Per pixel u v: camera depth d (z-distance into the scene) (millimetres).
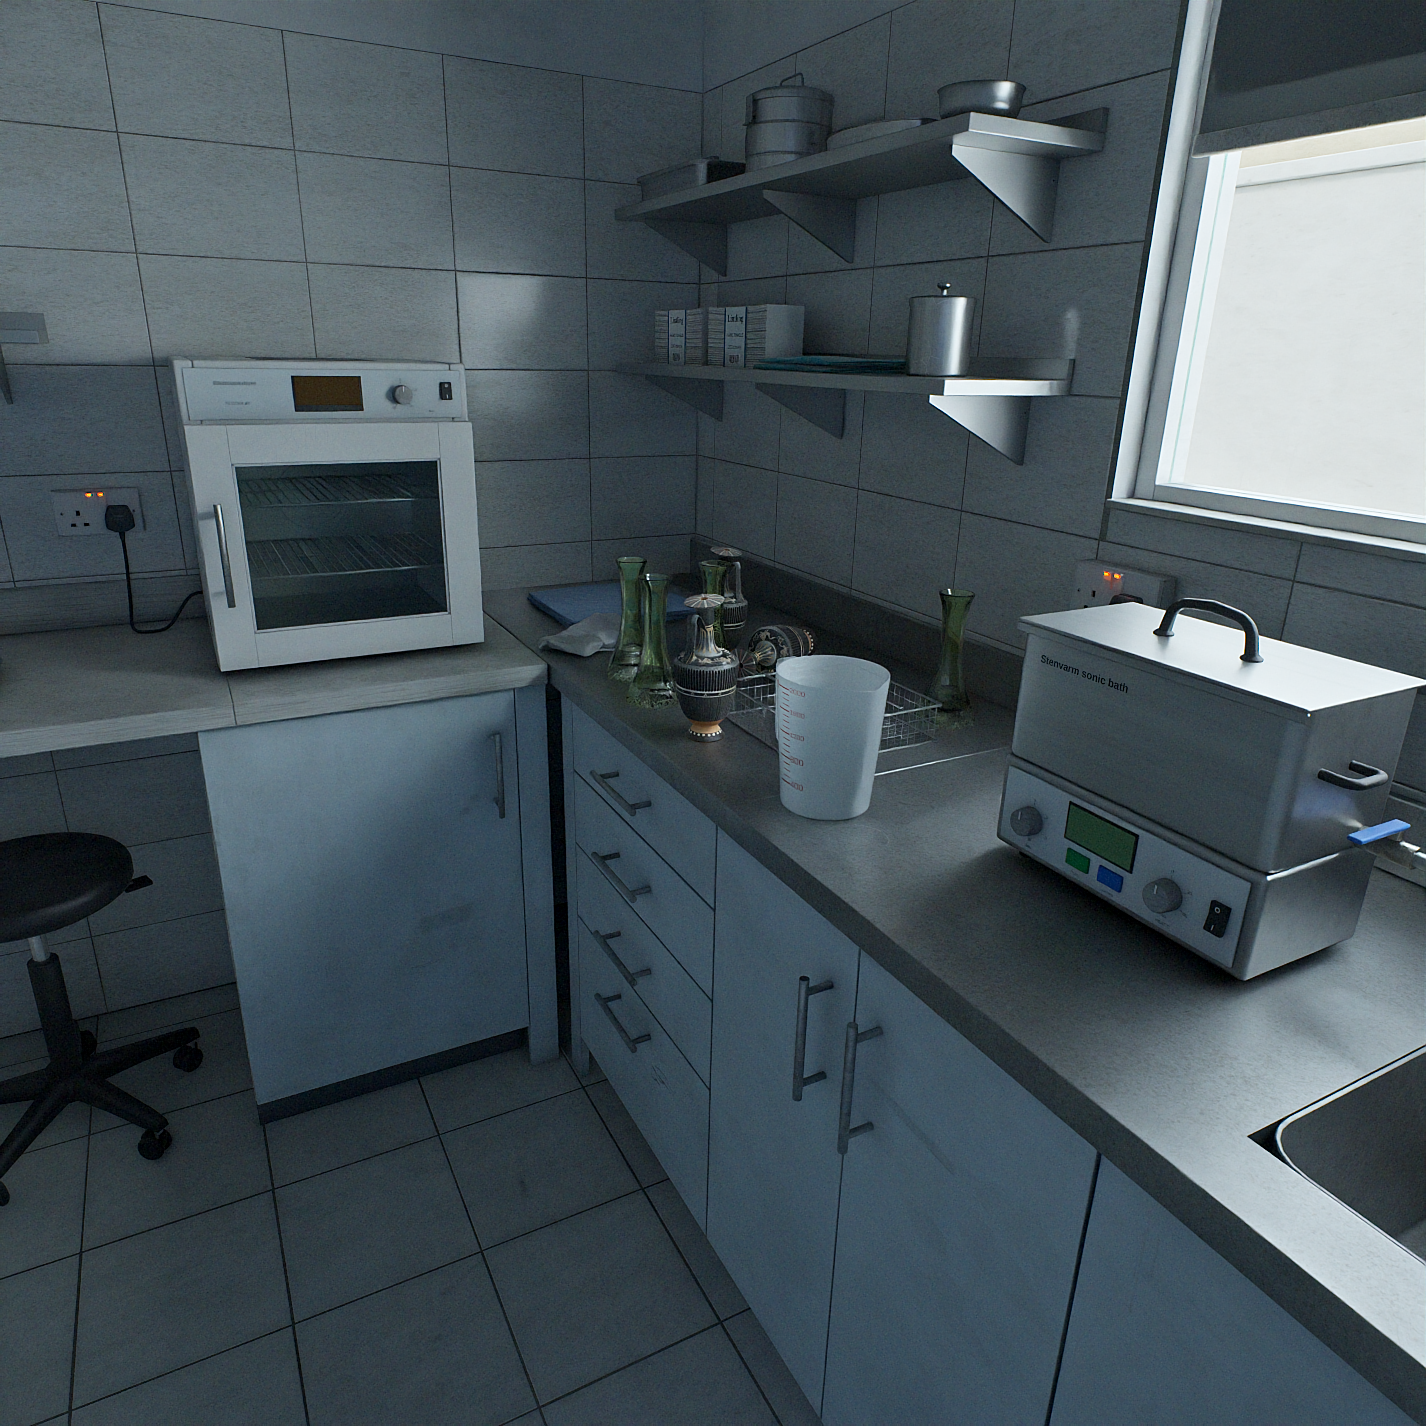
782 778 1268
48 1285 1624
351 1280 1643
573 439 2377
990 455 1639
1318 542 1176
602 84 2165
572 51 2116
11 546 1924
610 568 2525
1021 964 964
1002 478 1623
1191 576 1344
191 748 2190
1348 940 1016
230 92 1866
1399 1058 846
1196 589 1340
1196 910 948
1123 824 1010
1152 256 1337
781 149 1730
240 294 1972
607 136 2202
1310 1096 798
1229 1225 691
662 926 1591
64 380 1883
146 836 2203
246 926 1754
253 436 1615
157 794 2187
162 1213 1762
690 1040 1555
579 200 2216
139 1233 1723
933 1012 990
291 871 1762
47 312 1840
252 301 1985
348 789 1764
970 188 1595
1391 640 1131
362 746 1752
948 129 1292
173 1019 2264
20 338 1673
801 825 1237
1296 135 1161
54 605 1972
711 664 1436
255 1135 1939
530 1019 2101
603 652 1922
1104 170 1374
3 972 2152
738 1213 1485
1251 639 952
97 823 2148
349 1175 1851
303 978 1835
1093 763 1038
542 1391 1476
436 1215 1770
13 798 2058
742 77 2120
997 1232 950
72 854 1825
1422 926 1044
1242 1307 715
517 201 2157
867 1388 1214
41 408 1880
